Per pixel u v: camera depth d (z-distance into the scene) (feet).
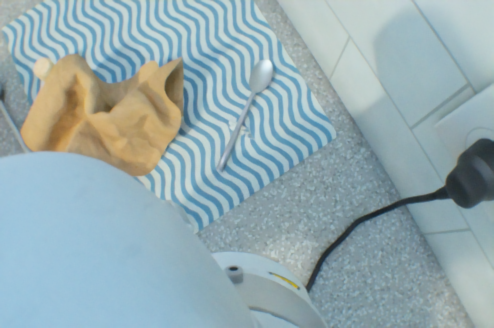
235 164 1.402
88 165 0.166
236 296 0.173
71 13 1.531
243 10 1.535
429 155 1.064
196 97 1.455
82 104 1.341
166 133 1.316
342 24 1.159
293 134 1.428
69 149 1.263
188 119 1.437
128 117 1.253
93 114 1.204
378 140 1.329
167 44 1.501
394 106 1.116
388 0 0.892
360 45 1.124
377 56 1.067
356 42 1.136
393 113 1.142
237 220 1.364
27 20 1.524
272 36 1.512
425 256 1.341
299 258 1.338
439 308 1.302
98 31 1.513
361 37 1.095
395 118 1.145
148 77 1.381
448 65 0.810
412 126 1.076
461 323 1.291
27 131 1.282
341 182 1.396
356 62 1.200
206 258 0.170
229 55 1.493
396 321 1.294
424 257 1.341
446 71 0.826
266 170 1.399
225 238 1.350
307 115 1.444
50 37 1.507
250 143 1.415
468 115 0.785
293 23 1.510
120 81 1.465
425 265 1.335
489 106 0.712
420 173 1.162
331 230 1.359
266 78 1.459
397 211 1.375
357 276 1.326
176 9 1.534
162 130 1.310
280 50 1.499
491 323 1.158
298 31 1.506
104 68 1.478
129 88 1.454
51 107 1.244
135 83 1.442
